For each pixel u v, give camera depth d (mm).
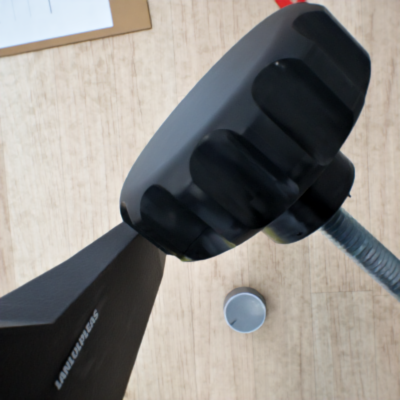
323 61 78
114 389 102
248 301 349
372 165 350
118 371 103
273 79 77
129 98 359
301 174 77
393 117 347
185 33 352
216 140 77
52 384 79
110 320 97
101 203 366
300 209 97
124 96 359
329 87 77
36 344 74
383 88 346
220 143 77
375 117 348
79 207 367
